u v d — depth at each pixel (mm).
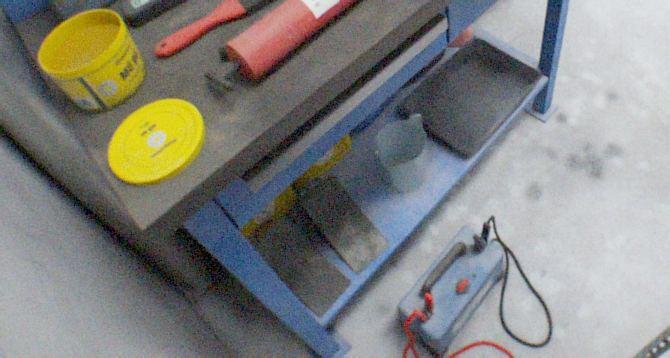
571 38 1841
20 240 477
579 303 1185
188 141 527
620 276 1229
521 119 1587
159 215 474
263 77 606
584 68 1736
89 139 537
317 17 628
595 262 1258
